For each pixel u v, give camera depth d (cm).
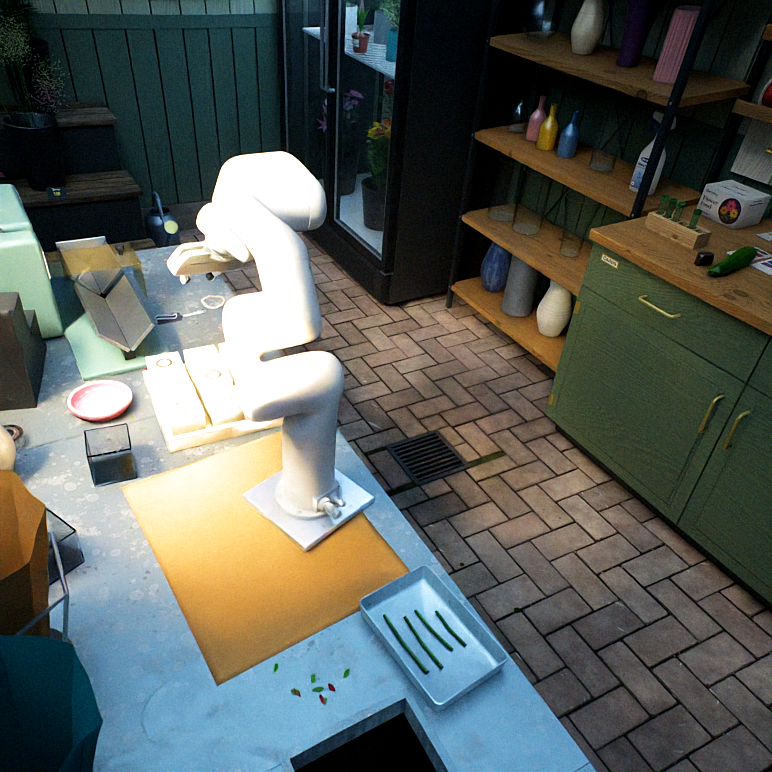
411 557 121.4
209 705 99.2
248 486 132.9
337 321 355.4
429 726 98.4
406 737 133.3
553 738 98.5
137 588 113.8
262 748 95.0
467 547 240.8
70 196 333.5
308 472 119.7
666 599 229.3
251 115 411.4
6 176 344.3
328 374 109.9
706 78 249.1
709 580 236.6
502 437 288.7
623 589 231.2
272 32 393.0
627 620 221.9
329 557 120.4
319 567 118.6
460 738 97.5
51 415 146.6
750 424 207.4
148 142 392.9
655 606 226.8
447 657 106.4
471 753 96.1
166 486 131.9
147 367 153.6
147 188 406.0
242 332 104.7
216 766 93.1
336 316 359.3
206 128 403.3
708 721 198.7
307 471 119.6
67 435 142.0
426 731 97.8
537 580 231.5
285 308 107.3
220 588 114.3
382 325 355.2
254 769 93.0
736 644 218.3
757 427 205.8
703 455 224.6
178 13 366.8
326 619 110.7
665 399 231.0
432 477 267.3
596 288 245.2
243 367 105.6
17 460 135.7
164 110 387.9
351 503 128.8
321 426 114.1
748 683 208.8
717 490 223.3
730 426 213.6
